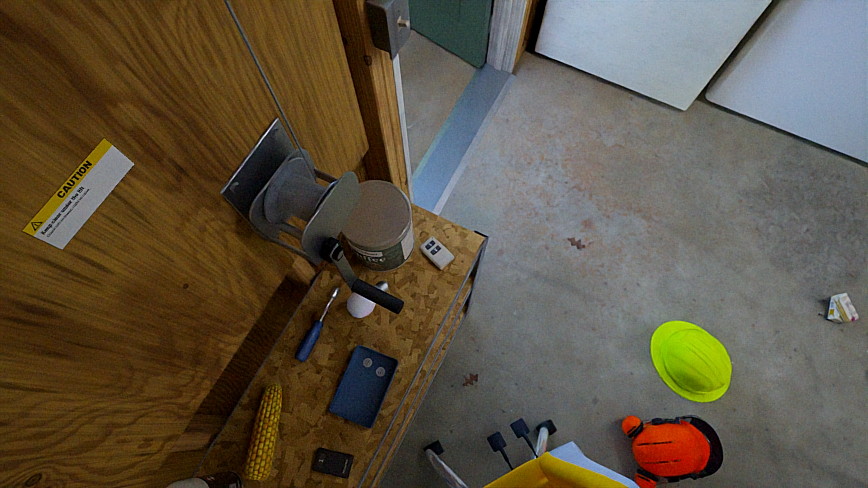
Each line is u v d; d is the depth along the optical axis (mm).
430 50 2374
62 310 510
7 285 441
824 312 1924
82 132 443
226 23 543
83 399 598
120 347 618
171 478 1134
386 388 1041
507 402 1797
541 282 1961
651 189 2113
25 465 558
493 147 2183
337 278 1129
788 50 1858
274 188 712
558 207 2079
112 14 420
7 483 545
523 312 1917
